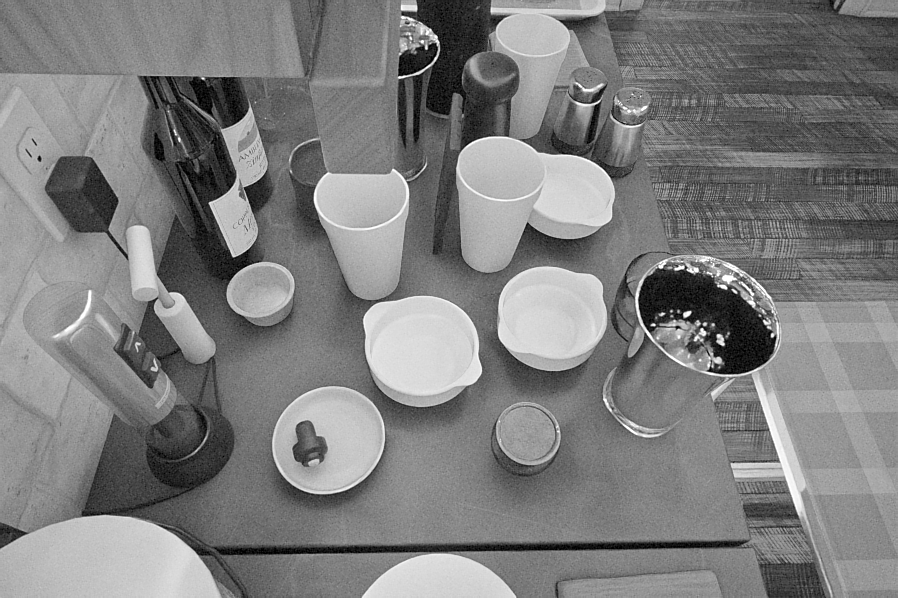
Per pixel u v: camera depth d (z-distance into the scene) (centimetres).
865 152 223.1
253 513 56.6
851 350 75.0
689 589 53.6
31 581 33.9
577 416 63.1
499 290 71.7
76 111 54.9
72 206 50.4
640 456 61.0
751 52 255.5
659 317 58.6
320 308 69.4
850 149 223.7
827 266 192.5
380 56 13.8
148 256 52.0
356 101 13.8
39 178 48.9
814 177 214.8
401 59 74.8
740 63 250.9
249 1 11.7
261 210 77.4
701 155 219.1
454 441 61.2
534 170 65.2
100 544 35.8
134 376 43.9
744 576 55.0
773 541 144.9
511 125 84.4
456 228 76.8
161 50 12.6
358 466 58.4
